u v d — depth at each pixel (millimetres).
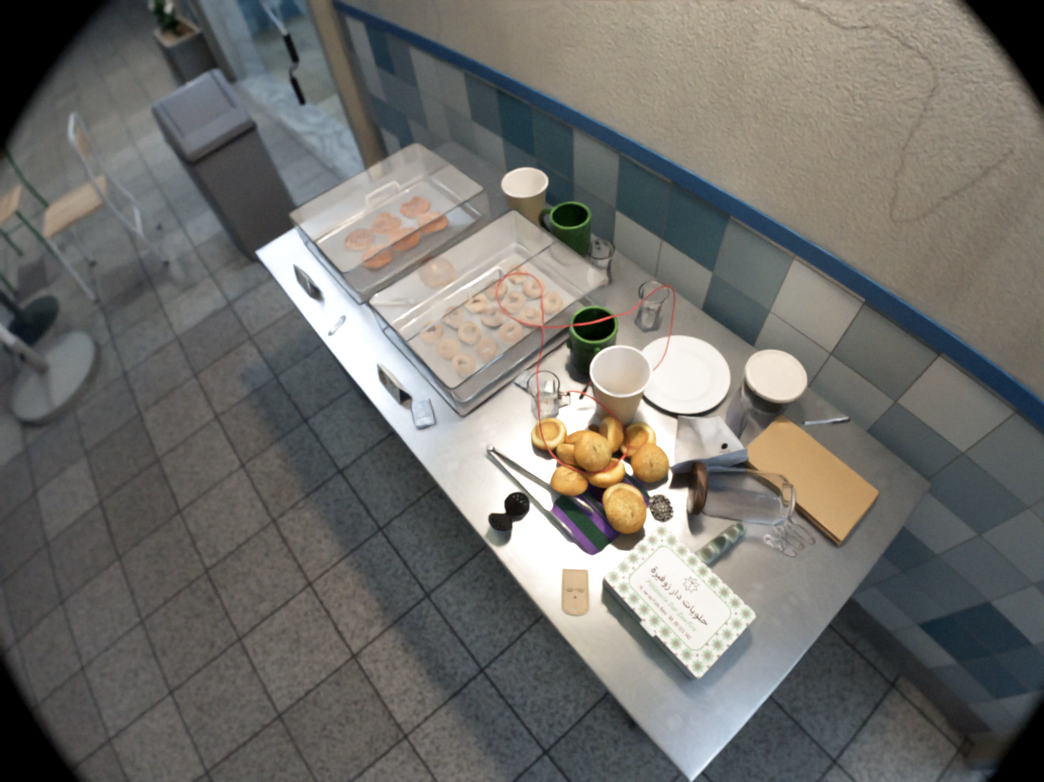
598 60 991
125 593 1735
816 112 722
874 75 621
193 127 2029
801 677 1460
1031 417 702
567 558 919
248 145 2204
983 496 862
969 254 662
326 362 2212
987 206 603
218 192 2232
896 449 981
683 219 1083
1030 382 683
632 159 1090
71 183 3311
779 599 853
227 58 3635
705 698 786
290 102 3481
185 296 2514
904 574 1173
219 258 2641
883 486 938
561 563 916
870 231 771
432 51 1416
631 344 1152
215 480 1954
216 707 1525
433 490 1868
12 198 2504
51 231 2222
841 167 745
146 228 2867
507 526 929
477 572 1705
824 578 863
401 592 1688
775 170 843
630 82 967
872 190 728
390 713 1499
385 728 1478
